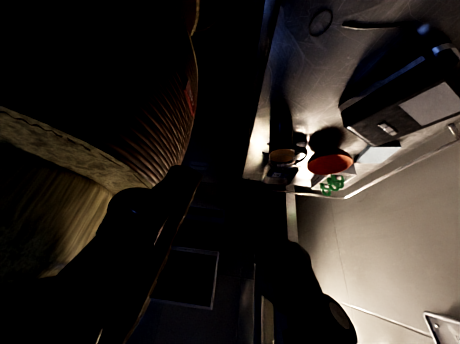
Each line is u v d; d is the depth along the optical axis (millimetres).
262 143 568
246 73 1112
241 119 1598
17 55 149
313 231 1151
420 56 302
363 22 288
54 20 168
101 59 184
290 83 381
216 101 1459
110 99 186
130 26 216
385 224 650
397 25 286
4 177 186
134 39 216
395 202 623
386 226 646
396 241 607
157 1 267
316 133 501
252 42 1060
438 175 517
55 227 203
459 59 302
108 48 191
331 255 938
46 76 156
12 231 184
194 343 1292
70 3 179
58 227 206
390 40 305
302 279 72
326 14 283
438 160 522
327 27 295
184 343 1293
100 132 179
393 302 604
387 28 289
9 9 154
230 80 1282
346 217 853
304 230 1284
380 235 666
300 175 720
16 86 146
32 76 151
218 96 1414
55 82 158
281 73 365
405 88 304
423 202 543
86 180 233
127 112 199
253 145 583
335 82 370
